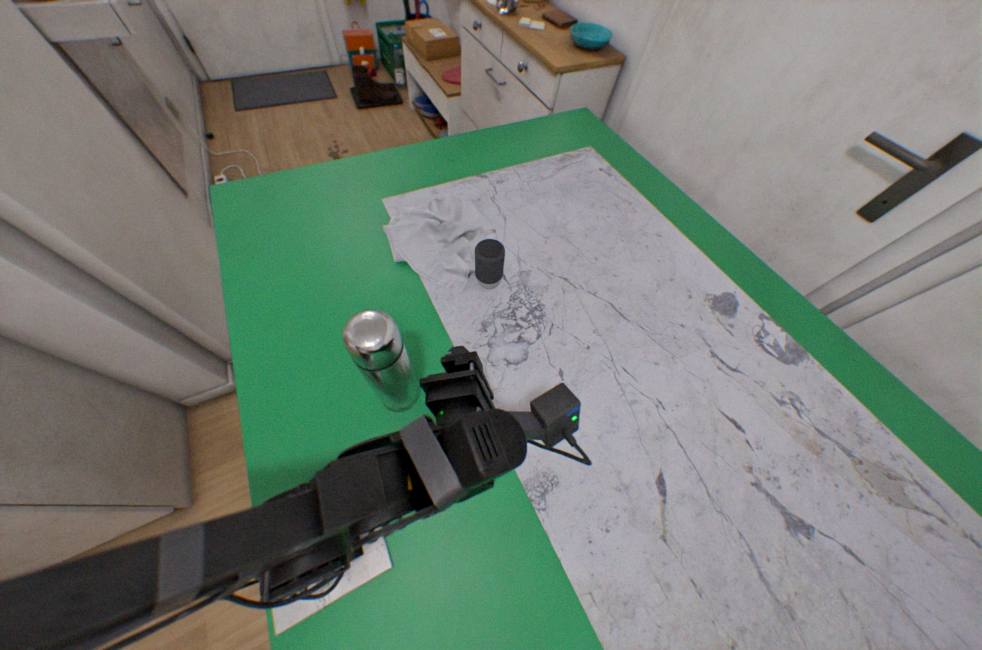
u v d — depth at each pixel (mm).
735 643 440
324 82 2641
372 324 370
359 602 433
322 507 234
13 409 740
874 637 454
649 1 1036
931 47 602
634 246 814
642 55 1116
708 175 1032
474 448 269
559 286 731
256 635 982
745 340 694
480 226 767
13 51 815
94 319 844
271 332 622
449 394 368
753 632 447
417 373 602
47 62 918
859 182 743
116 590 166
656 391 618
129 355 984
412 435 298
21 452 724
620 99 1251
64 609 154
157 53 1928
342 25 2634
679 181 1124
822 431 602
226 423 1279
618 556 480
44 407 803
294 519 229
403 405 535
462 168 923
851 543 512
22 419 749
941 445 607
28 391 782
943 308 698
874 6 642
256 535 211
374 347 361
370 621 424
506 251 773
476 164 937
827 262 844
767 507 529
